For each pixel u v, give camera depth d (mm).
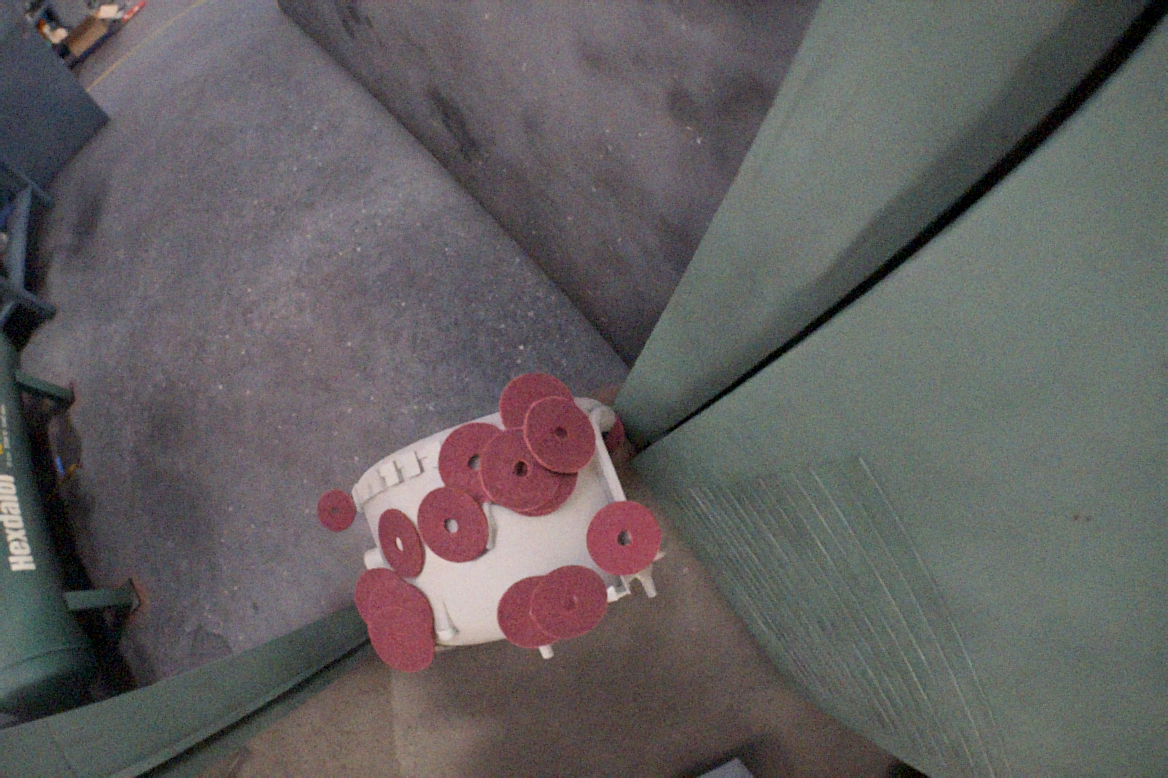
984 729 279
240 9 1845
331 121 1487
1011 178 121
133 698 307
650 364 733
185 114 1557
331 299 1284
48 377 1198
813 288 330
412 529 637
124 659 951
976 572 249
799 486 452
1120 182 71
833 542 443
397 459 672
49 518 1051
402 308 1278
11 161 1160
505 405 660
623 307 1018
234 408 1192
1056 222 110
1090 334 114
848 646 540
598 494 706
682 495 905
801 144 249
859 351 279
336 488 1144
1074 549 153
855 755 947
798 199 284
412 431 1189
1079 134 79
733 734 988
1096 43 56
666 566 1113
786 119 244
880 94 177
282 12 1780
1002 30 94
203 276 1307
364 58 1272
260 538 1099
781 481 492
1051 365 143
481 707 1008
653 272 805
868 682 530
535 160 873
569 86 607
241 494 1128
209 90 1598
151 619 1004
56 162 1470
